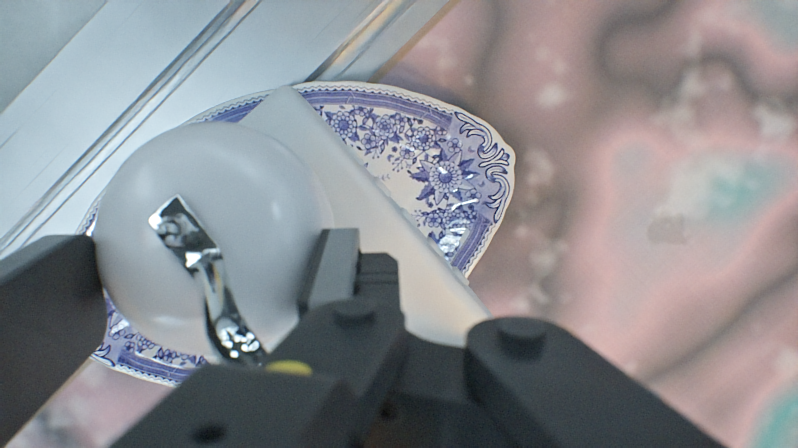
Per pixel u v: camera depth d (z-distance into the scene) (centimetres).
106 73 30.9
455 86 31.0
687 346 33.0
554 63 30.8
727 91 31.0
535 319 6.6
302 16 30.5
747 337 33.0
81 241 10.9
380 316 7.1
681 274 32.4
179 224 10.2
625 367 33.2
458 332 14.0
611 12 30.4
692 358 33.1
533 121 31.2
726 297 32.6
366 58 30.8
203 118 28.6
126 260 11.0
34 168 31.6
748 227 32.1
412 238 13.5
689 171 31.6
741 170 31.6
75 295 10.7
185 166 11.0
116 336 30.7
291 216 10.9
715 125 31.3
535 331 6.4
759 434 33.8
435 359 7.2
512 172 29.0
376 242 13.4
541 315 32.8
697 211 31.9
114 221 11.1
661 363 33.2
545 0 30.3
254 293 10.7
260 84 31.0
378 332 6.7
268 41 30.7
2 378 8.6
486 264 32.3
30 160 31.6
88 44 30.7
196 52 31.9
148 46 30.7
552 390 5.6
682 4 30.4
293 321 11.8
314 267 9.1
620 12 30.4
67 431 33.7
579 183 31.7
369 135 30.2
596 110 31.2
